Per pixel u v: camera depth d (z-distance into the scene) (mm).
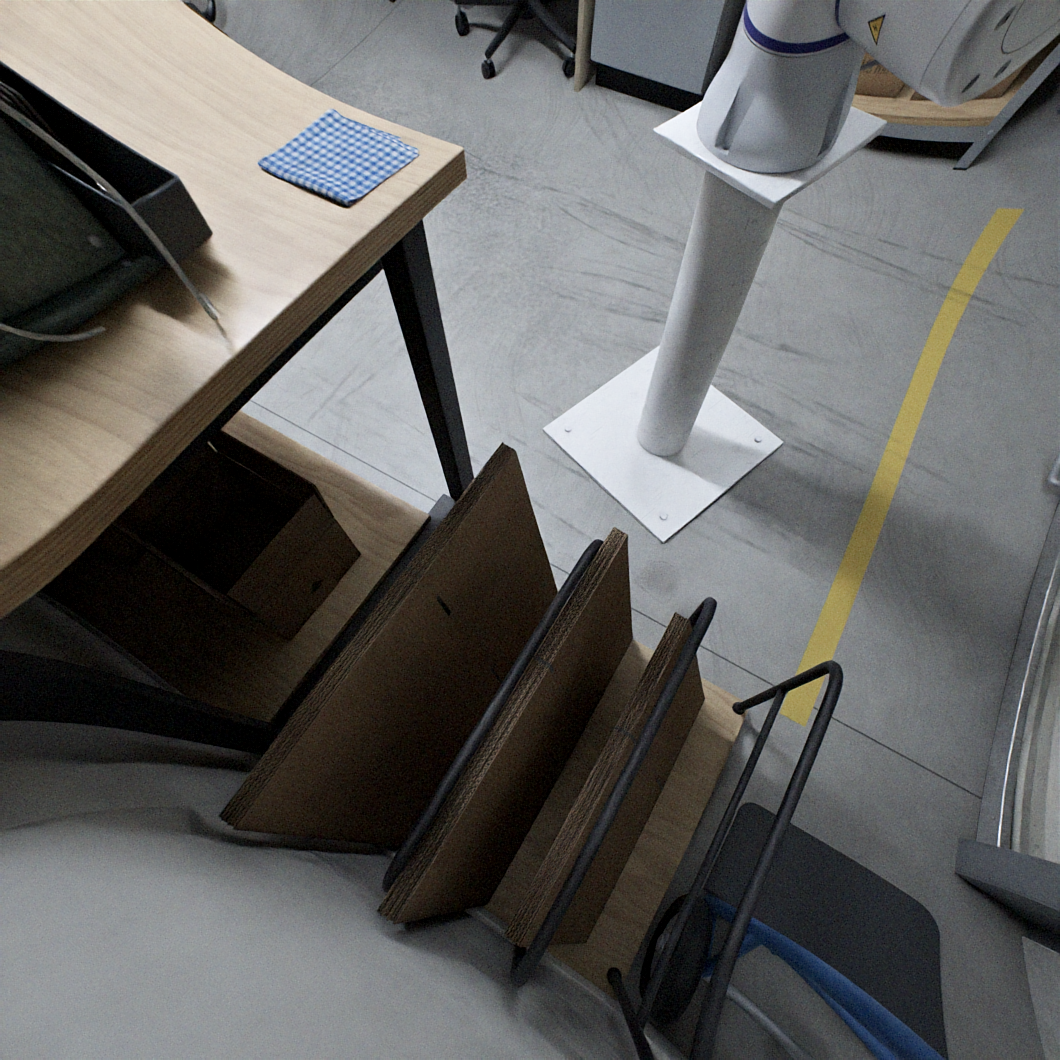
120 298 514
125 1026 368
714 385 1601
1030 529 1401
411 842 671
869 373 1618
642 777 953
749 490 1455
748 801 1146
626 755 834
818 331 1687
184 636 1098
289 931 532
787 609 1319
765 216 873
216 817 683
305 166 589
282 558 935
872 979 1022
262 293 515
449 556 786
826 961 1027
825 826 1123
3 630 906
